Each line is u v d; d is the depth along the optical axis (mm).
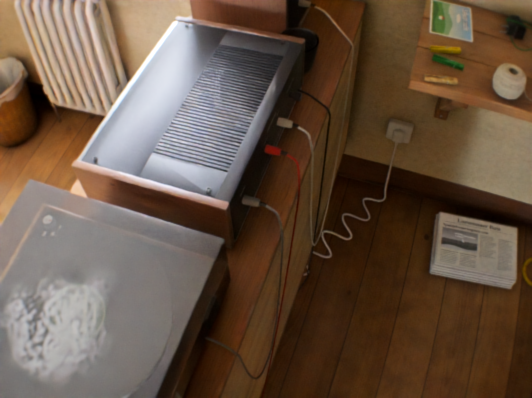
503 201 1789
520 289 1699
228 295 874
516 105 1028
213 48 1031
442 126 1619
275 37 1046
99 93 1973
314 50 1108
